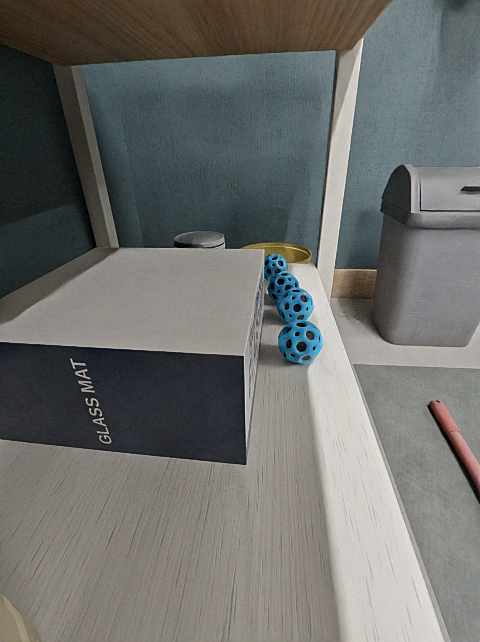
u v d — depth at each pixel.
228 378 0.259
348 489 0.288
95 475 0.306
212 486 0.294
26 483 0.300
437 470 0.567
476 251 0.755
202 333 0.276
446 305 0.842
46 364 0.278
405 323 0.885
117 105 0.978
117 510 0.276
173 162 1.058
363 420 0.361
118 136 0.992
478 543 0.459
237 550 0.246
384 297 0.934
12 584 0.227
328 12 0.428
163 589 0.224
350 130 0.660
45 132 0.672
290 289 0.548
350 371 0.441
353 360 0.870
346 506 0.274
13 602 0.218
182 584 0.227
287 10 0.420
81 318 0.306
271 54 0.889
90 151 0.734
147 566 0.237
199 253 0.491
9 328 0.292
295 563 0.237
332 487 0.290
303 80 0.912
